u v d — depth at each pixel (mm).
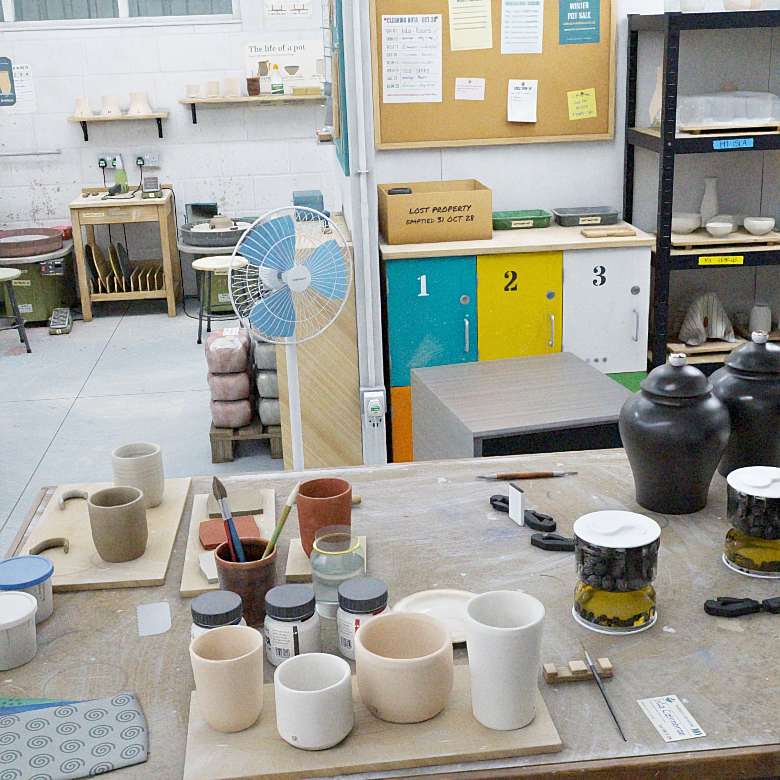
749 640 1474
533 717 1300
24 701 1395
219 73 7208
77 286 7545
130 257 7515
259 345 4568
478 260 3757
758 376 1906
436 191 4091
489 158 4127
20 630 1460
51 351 6415
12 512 4243
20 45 7047
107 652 1501
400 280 3754
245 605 1525
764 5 4049
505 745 1258
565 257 3782
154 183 7005
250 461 4661
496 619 1319
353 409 3822
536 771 1232
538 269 3786
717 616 1535
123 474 1893
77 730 1329
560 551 1740
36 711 1369
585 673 1397
